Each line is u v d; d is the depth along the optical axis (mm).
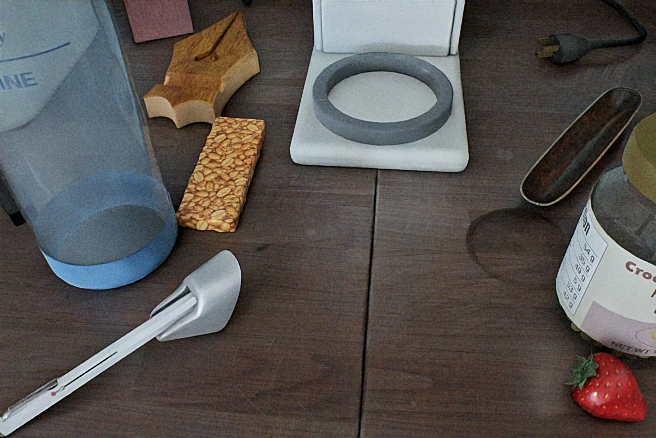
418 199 442
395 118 476
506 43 597
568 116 510
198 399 333
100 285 378
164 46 606
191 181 440
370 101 493
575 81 547
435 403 329
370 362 347
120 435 319
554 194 436
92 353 355
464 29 618
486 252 404
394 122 449
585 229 316
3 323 372
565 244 408
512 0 661
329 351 353
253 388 337
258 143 473
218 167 450
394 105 489
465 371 342
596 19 627
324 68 530
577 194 442
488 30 616
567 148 467
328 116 458
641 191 275
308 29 625
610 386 302
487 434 316
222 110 526
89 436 319
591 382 308
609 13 636
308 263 401
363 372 346
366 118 477
